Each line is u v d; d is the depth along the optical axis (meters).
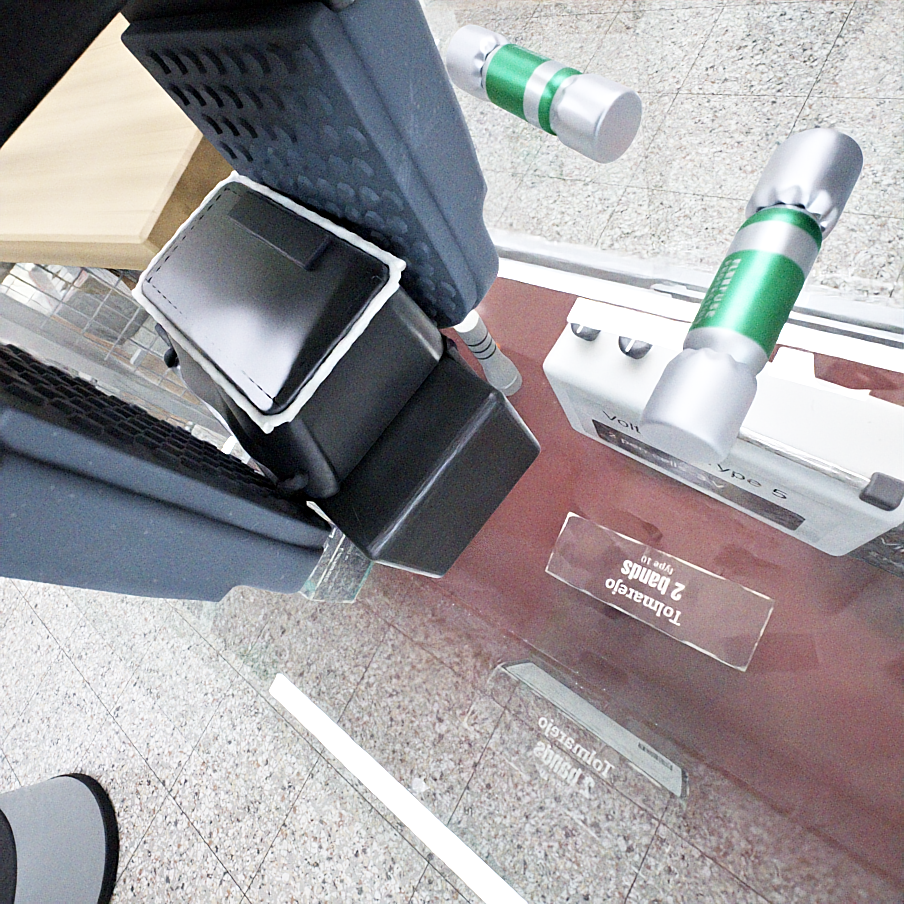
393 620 1.113
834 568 0.471
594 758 0.885
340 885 0.970
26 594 1.612
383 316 0.062
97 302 0.690
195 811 1.136
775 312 0.072
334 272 0.063
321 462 0.066
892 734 0.418
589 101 0.097
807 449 0.213
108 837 1.163
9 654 1.546
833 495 0.206
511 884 0.868
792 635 0.465
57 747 1.350
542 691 0.952
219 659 1.251
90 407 0.054
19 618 1.586
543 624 0.552
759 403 0.226
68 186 0.166
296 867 1.012
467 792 0.942
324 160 0.063
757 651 0.471
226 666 1.236
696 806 0.810
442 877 0.910
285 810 1.060
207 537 0.055
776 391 0.225
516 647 0.996
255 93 0.058
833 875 0.727
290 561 0.067
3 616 1.618
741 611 0.393
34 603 1.583
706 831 0.795
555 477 0.602
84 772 1.289
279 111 0.057
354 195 0.066
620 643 0.516
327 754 1.066
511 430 0.076
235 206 0.075
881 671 0.434
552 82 0.103
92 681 1.383
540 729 0.932
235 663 1.229
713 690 0.474
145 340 0.760
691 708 0.475
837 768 0.424
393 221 0.066
